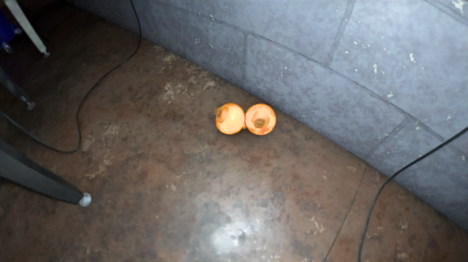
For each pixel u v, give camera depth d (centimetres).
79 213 39.9
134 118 55.9
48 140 50.7
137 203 42.6
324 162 49.1
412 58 25.8
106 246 36.5
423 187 39.6
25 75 69.4
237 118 47.8
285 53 43.0
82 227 38.1
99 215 40.2
